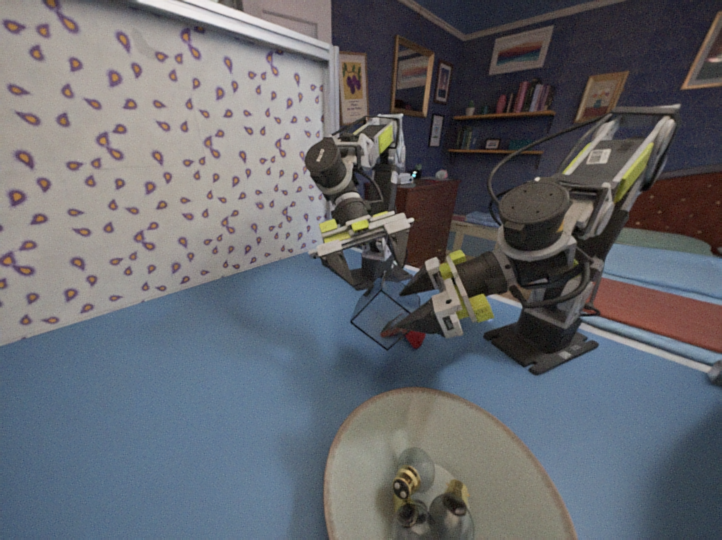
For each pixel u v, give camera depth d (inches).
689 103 79.39
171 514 11.90
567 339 21.12
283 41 28.05
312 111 34.80
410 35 92.23
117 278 25.67
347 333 23.65
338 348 21.87
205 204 29.16
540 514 10.87
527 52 100.66
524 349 21.49
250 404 17.02
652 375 19.72
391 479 12.87
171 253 28.33
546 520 10.65
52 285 22.60
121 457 14.03
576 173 14.81
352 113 84.53
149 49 22.17
